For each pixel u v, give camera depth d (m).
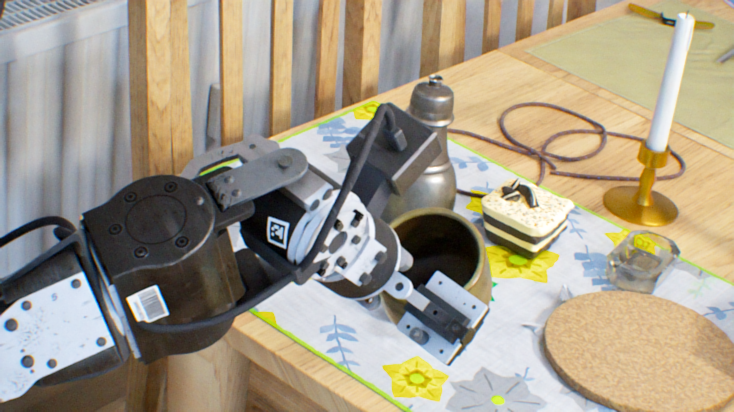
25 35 1.906
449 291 0.930
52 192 2.079
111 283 0.778
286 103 1.854
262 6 2.266
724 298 1.418
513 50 1.884
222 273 0.822
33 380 0.773
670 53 1.464
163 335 0.827
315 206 0.809
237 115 1.791
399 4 2.551
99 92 2.073
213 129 2.277
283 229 0.817
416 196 1.394
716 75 1.905
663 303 1.375
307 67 2.425
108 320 0.792
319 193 0.808
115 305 0.792
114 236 0.790
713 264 1.475
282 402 1.648
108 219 0.798
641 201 1.547
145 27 1.592
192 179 0.815
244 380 1.523
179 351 0.840
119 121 2.132
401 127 0.887
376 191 0.879
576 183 1.588
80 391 2.328
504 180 1.570
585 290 1.397
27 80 1.951
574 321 1.329
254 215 0.830
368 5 1.877
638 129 1.729
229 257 0.819
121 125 2.136
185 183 0.810
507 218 1.420
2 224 2.026
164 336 0.828
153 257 0.779
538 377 1.265
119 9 2.024
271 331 1.276
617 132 1.713
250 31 2.276
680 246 1.498
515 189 1.463
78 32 1.981
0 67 1.897
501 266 1.417
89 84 2.045
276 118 1.849
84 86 2.044
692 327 1.345
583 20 2.010
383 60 2.587
